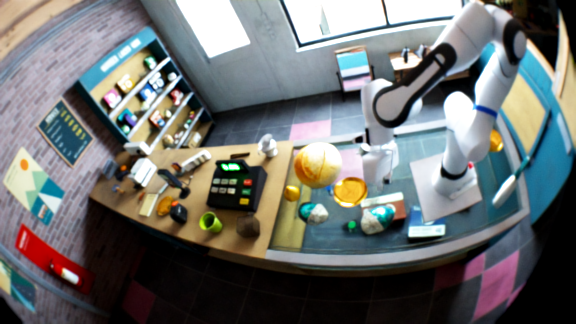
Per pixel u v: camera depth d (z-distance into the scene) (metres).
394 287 0.953
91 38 2.043
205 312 1.300
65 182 1.564
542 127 0.423
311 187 0.950
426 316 0.577
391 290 0.946
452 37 0.326
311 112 2.863
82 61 1.937
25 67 1.233
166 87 2.886
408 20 2.055
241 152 1.369
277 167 1.152
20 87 1.181
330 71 2.819
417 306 0.707
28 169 1.172
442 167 0.579
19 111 1.162
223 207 1.053
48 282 0.793
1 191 0.744
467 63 0.321
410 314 0.684
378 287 1.021
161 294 1.537
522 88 0.747
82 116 1.902
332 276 1.188
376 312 0.857
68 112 1.729
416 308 0.698
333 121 2.559
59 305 0.697
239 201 1.017
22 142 1.163
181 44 3.152
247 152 1.332
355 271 1.136
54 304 0.634
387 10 2.075
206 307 1.344
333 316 0.982
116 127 2.055
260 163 1.227
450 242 0.455
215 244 0.915
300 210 0.870
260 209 0.987
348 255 0.649
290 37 2.653
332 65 2.751
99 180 1.929
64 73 1.717
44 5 1.214
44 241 1.060
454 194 0.565
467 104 0.444
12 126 1.059
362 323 0.831
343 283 1.178
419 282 0.866
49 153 1.461
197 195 1.225
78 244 1.449
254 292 1.373
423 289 0.797
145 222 1.196
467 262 0.672
